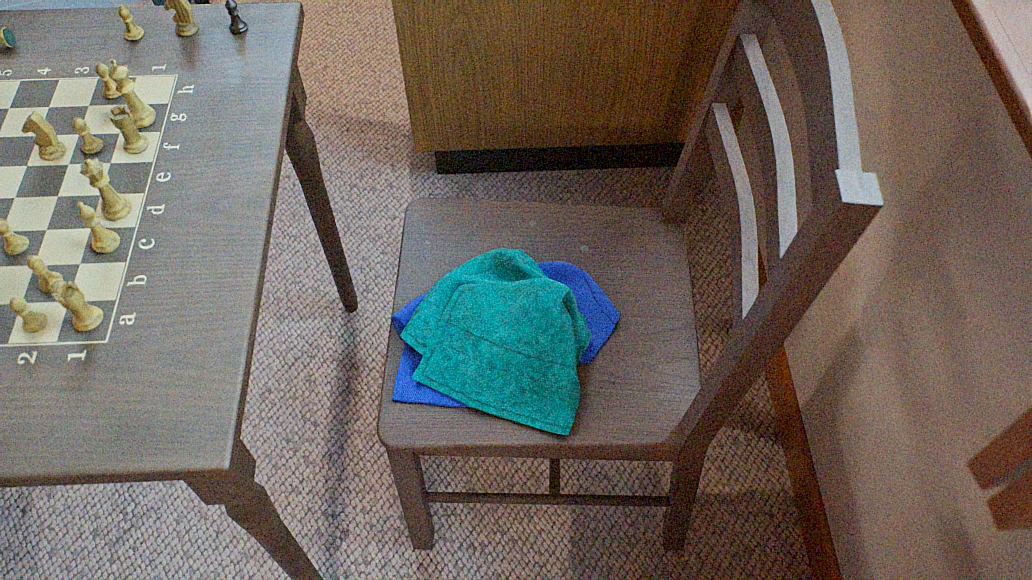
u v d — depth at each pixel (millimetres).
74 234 951
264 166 1007
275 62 1108
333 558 1464
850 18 1244
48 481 800
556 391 1105
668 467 1555
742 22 978
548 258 1257
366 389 1646
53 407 831
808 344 1465
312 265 1811
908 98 1078
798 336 1514
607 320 1184
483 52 1634
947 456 1015
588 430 1103
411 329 1154
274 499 1524
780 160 881
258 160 1012
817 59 805
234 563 1460
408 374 1146
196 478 809
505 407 1112
